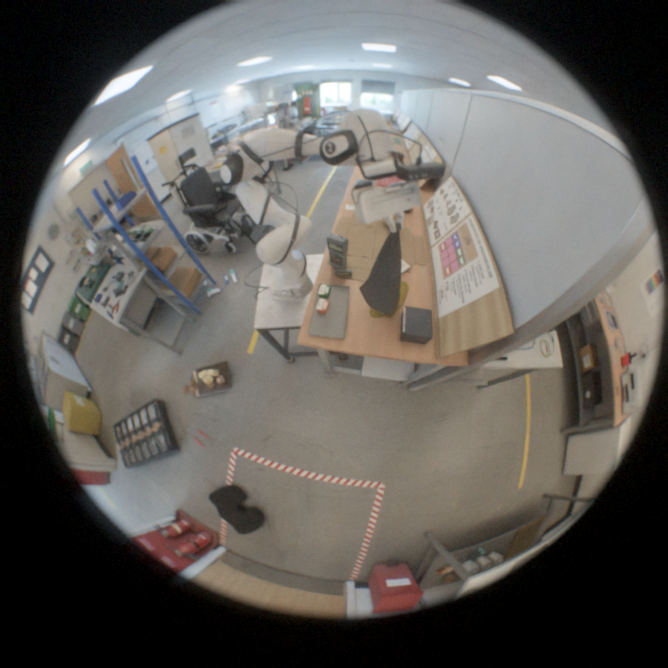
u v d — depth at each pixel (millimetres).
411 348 729
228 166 482
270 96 5096
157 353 1502
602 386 781
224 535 628
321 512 897
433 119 1296
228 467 1040
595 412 743
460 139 825
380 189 403
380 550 659
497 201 576
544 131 225
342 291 862
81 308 1474
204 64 931
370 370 1310
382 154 352
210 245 2304
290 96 3146
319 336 759
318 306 784
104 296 881
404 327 695
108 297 863
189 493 813
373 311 812
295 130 2929
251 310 1788
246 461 1092
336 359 1558
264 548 623
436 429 1233
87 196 1720
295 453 1163
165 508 609
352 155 379
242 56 1193
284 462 1118
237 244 2279
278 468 1087
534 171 335
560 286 293
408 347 732
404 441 1204
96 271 993
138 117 1415
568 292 263
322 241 2254
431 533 689
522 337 419
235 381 1436
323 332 765
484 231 693
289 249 714
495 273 563
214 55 785
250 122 4828
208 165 2140
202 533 533
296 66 2907
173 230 1234
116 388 1194
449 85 3703
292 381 1460
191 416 1229
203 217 1712
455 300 719
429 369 939
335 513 894
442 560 408
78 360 1202
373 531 786
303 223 723
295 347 1608
